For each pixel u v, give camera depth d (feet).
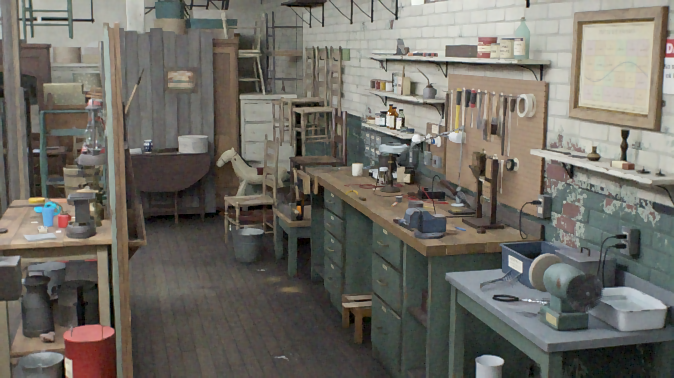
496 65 14.590
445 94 16.900
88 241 14.335
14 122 21.108
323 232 20.962
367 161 22.462
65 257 14.435
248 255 22.997
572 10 12.088
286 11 32.430
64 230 15.052
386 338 14.928
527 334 9.880
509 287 11.609
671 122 9.990
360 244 17.761
